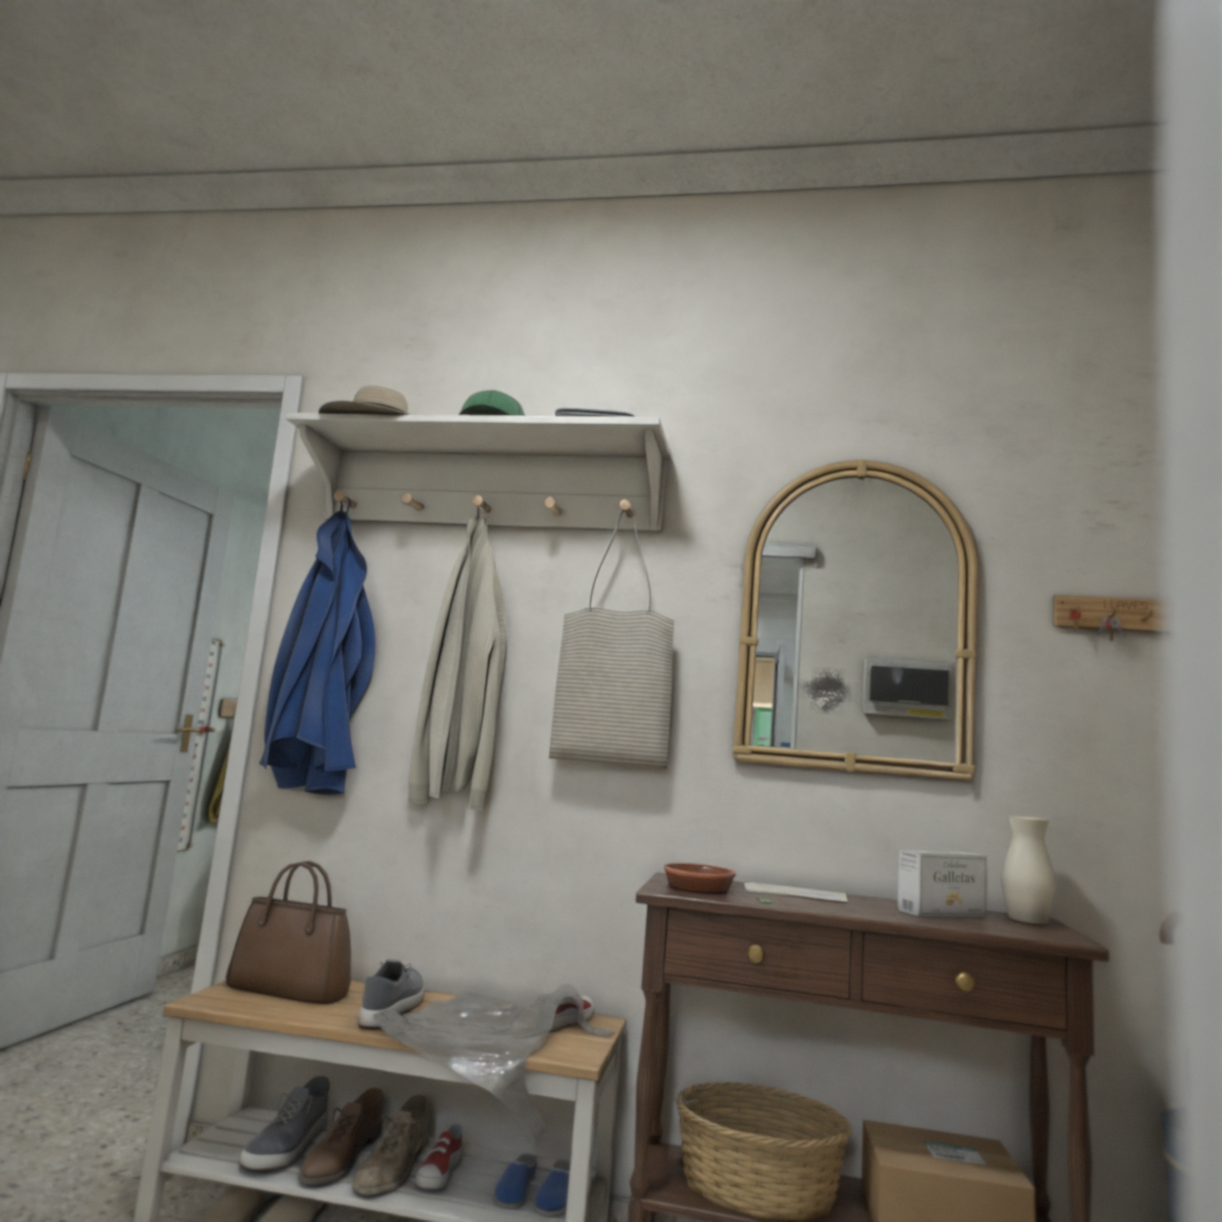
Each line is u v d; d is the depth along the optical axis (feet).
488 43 6.544
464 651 7.049
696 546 7.162
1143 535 6.559
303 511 7.873
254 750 7.564
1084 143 7.020
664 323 7.548
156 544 10.566
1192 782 0.632
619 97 6.961
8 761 8.706
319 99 7.283
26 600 8.804
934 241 7.235
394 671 7.455
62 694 9.341
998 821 6.404
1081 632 6.521
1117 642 6.465
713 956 5.656
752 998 6.502
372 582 7.633
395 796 7.265
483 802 6.880
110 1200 6.350
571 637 6.986
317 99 7.285
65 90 7.481
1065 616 6.510
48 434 8.963
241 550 12.824
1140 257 6.912
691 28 6.257
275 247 8.405
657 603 7.140
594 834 6.915
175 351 8.409
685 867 6.355
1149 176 7.007
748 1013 6.490
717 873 6.300
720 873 6.283
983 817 6.426
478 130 7.473
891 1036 6.294
